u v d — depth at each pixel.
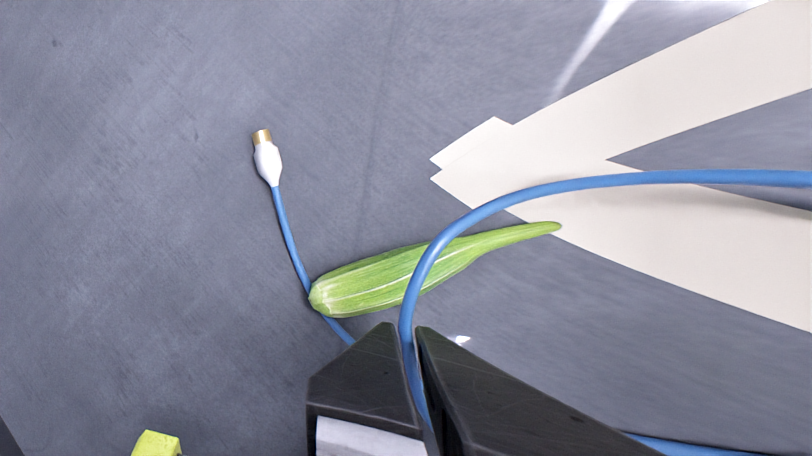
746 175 0.147
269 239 0.227
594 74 0.171
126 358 0.283
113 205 0.277
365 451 0.115
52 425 0.324
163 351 0.267
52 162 0.301
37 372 0.327
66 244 0.301
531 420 0.119
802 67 0.162
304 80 0.212
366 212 0.203
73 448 0.314
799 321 0.166
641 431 0.177
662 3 0.167
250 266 0.234
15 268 0.330
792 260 0.164
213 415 0.253
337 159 0.207
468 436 0.112
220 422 0.251
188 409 0.262
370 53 0.196
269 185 0.225
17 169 0.319
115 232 0.278
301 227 0.219
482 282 0.185
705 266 0.168
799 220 0.163
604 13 0.170
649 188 0.169
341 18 0.201
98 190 0.282
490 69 0.179
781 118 0.163
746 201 0.165
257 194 0.229
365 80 0.198
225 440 0.251
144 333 0.273
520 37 0.176
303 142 0.215
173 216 0.255
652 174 0.147
